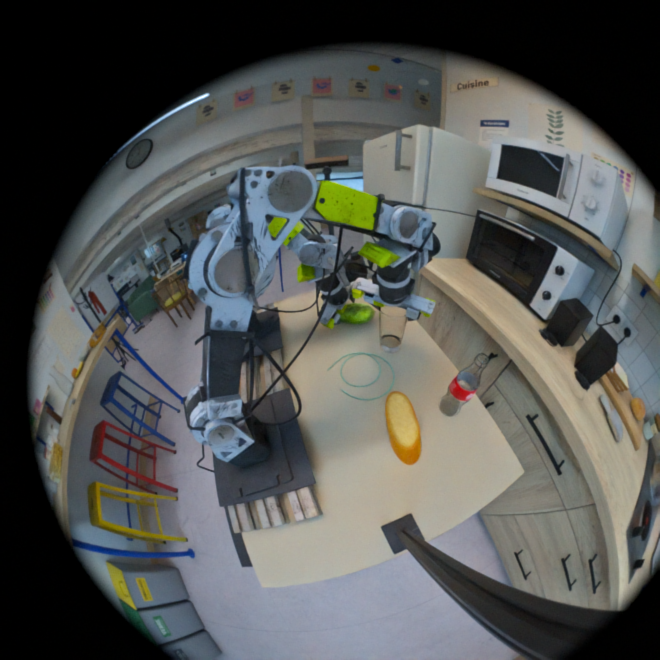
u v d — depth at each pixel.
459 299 0.541
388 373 0.475
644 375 0.237
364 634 0.448
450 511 0.296
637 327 0.237
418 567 0.737
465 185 0.483
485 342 0.548
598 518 0.181
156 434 0.874
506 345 0.433
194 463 0.999
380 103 0.506
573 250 0.404
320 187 0.107
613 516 0.127
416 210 0.177
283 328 0.573
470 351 0.630
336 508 0.304
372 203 0.147
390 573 0.723
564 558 0.248
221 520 0.810
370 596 0.631
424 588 0.650
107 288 0.955
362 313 0.529
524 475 0.486
